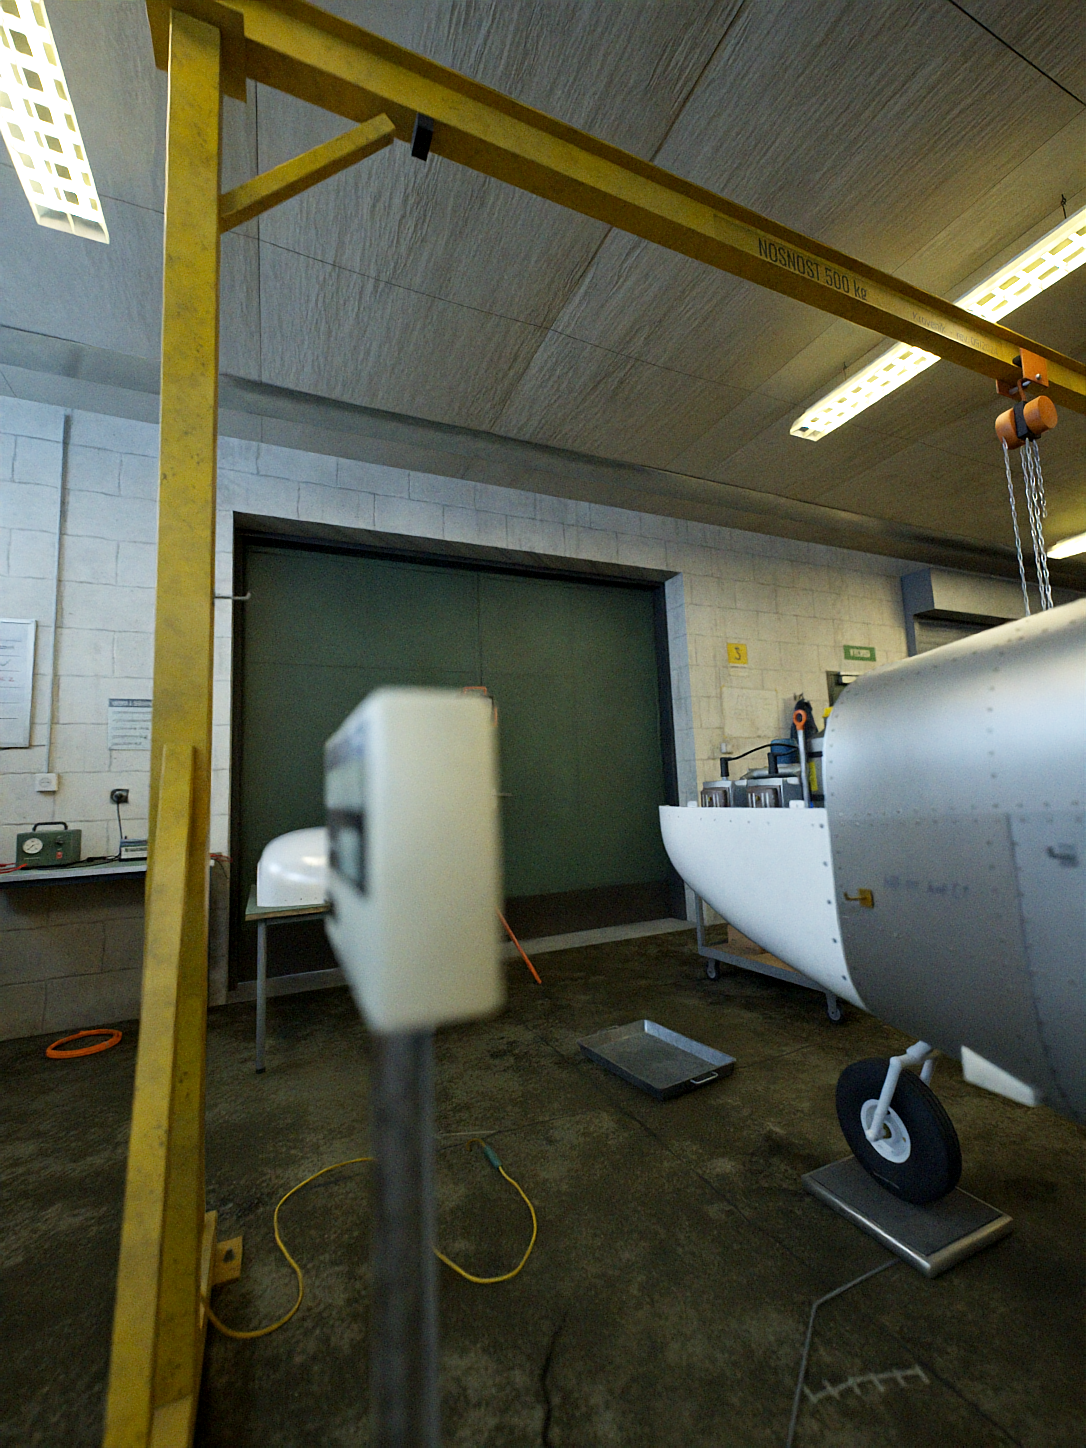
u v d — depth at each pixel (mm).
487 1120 1974
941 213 2363
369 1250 1428
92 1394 1108
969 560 6191
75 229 2038
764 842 1278
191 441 1173
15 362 2915
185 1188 1032
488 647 4506
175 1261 1015
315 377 3114
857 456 4088
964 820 867
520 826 4437
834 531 5326
